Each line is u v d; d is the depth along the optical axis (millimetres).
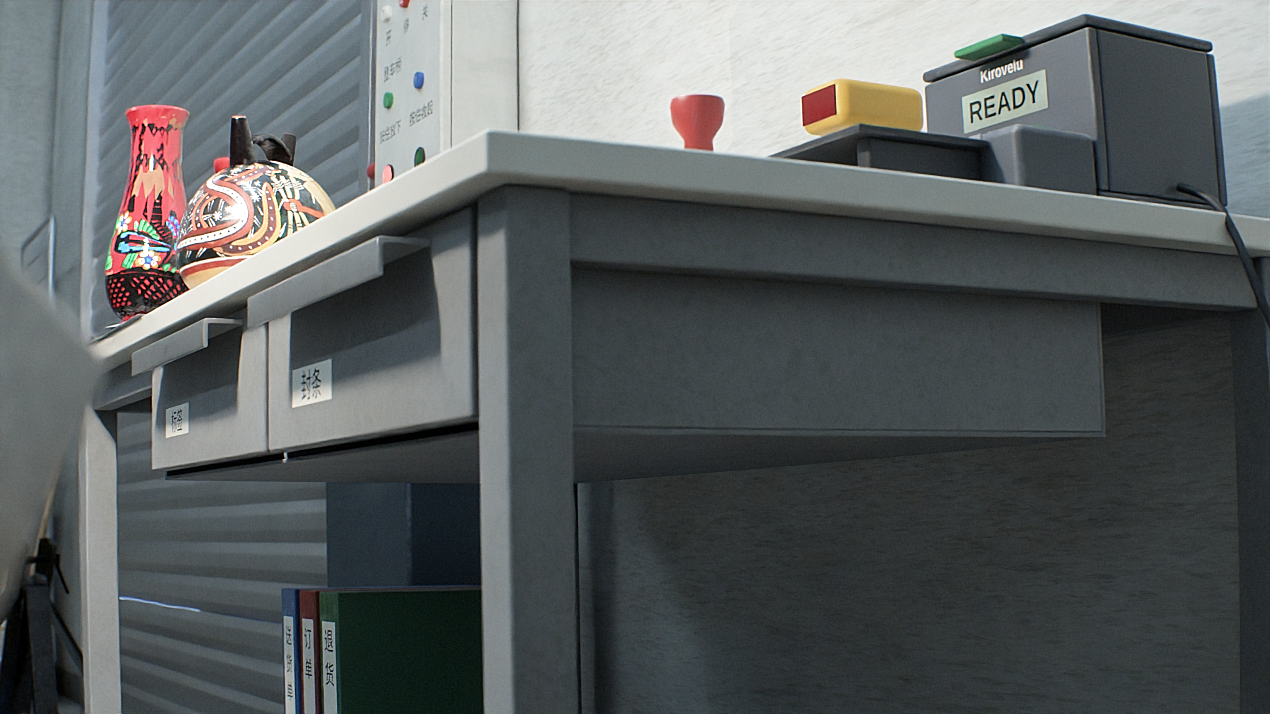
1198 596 1374
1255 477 1239
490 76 2581
